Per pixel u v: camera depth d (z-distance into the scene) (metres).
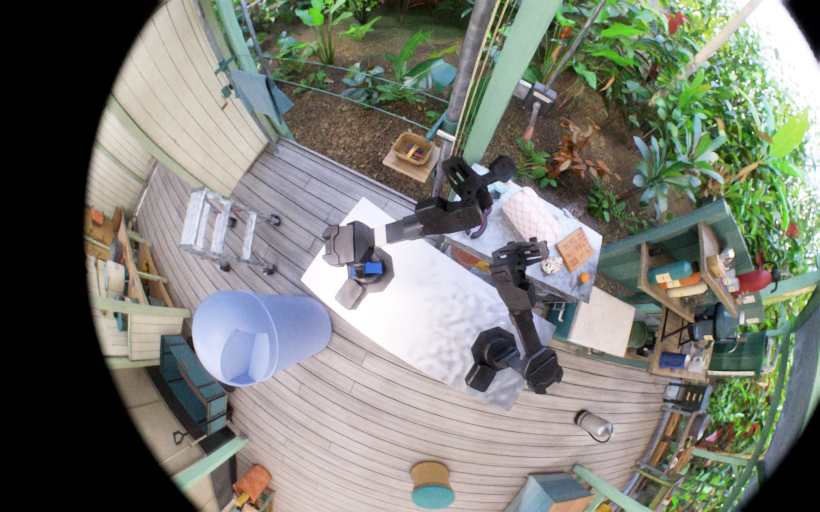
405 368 1.433
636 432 1.585
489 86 0.641
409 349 0.804
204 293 1.020
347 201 1.667
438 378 0.792
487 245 0.907
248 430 0.751
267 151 1.581
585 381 1.681
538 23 0.384
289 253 1.425
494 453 1.309
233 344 0.446
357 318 0.789
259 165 1.516
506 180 0.443
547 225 0.826
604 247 1.103
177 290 0.847
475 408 1.427
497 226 0.942
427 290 0.891
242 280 1.223
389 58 1.977
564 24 1.642
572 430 1.496
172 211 0.977
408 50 1.722
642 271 0.763
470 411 1.411
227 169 1.130
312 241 1.506
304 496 0.626
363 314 0.800
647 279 0.760
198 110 0.559
